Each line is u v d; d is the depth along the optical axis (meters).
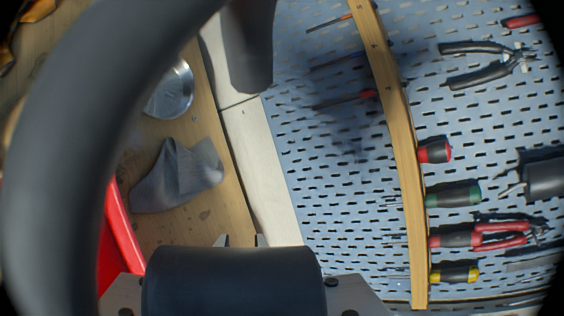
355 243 0.514
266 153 0.603
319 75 0.458
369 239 0.492
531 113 0.254
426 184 0.399
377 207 0.465
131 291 0.089
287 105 0.515
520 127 0.273
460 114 0.335
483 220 0.359
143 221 0.454
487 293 0.355
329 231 0.564
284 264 0.082
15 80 0.266
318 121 0.487
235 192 0.637
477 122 0.320
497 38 0.257
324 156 0.501
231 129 0.645
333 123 0.488
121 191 0.429
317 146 0.523
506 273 0.325
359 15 0.336
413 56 0.353
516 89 0.262
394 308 0.515
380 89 0.356
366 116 0.431
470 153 0.340
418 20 0.327
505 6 0.226
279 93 0.517
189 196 0.533
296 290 0.074
